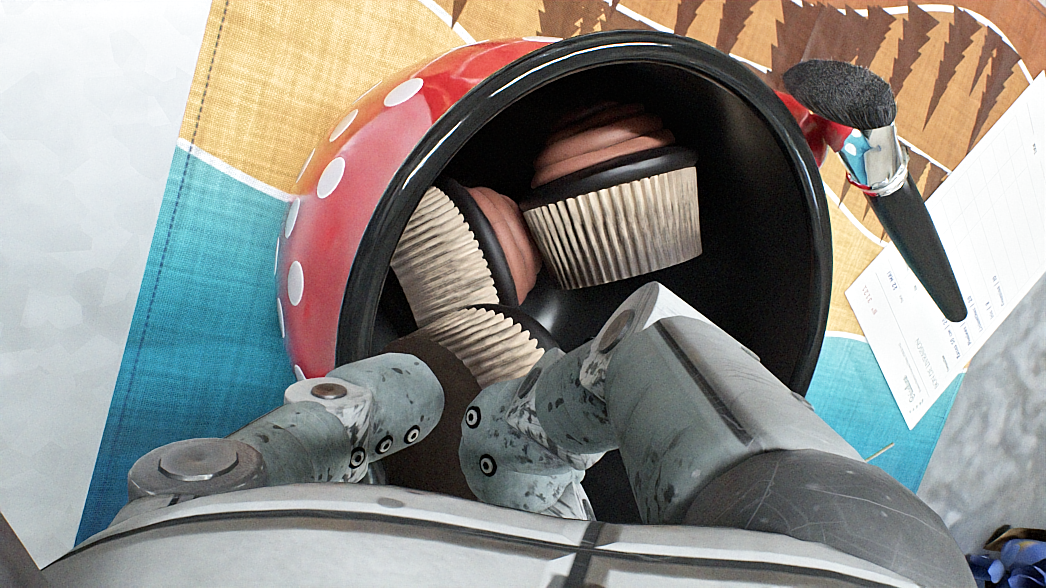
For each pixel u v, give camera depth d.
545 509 0.108
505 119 0.296
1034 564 0.607
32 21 0.218
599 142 0.227
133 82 0.234
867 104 0.192
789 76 0.213
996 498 0.606
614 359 0.074
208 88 0.244
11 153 0.224
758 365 0.061
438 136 0.151
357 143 0.187
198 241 0.256
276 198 0.264
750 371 0.057
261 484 0.086
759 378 0.055
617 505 0.246
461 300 0.243
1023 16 0.447
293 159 0.263
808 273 0.226
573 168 0.228
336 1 0.256
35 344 0.241
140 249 0.248
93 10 0.225
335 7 0.257
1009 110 0.465
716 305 0.274
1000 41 0.443
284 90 0.256
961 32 0.424
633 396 0.062
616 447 0.094
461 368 0.198
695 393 0.054
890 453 0.509
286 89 0.256
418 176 0.151
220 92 0.246
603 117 0.230
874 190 0.227
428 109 0.178
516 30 0.291
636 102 0.257
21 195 0.228
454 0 0.276
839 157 0.226
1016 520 0.635
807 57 0.371
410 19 0.270
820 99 0.202
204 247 0.257
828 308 0.227
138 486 0.080
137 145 0.240
